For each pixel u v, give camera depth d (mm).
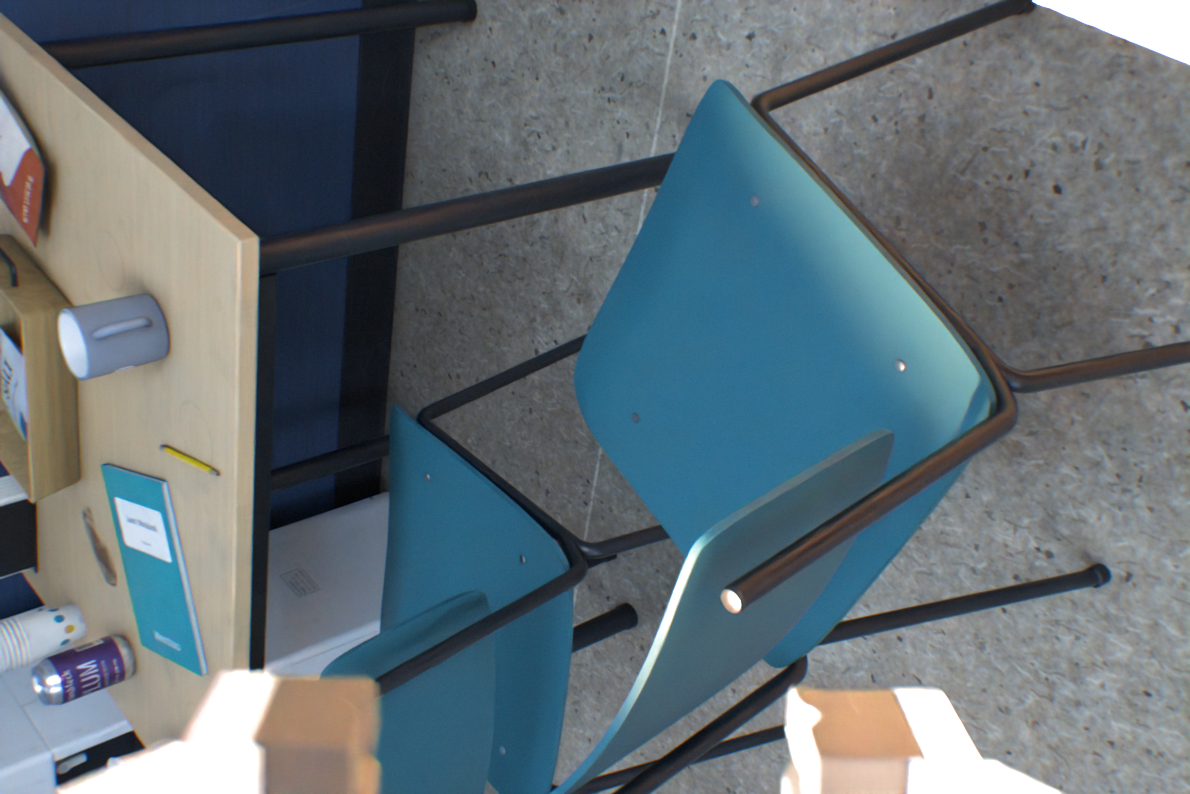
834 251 1257
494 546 1812
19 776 2253
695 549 972
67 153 1790
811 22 1815
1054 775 1818
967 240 1716
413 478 1923
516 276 2429
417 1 2281
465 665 1626
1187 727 1656
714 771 2349
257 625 1870
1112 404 1623
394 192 2629
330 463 2636
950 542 1850
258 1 2282
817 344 1308
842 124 1816
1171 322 1546
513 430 2551
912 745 136
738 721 1362
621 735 1107
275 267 1592
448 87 2444
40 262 1963
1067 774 1802
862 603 1997
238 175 2415
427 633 1572
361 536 2791
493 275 2480
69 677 2012
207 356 1625
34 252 1971
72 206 1822
